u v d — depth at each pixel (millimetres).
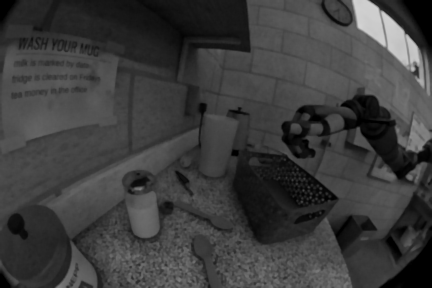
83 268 77
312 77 736
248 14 202
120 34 179
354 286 348
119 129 266
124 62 219
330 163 845
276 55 774
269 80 846
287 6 602
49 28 56
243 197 358
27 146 82
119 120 259
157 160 411
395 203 567
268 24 711
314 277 141
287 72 788
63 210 134
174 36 331
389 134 192
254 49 808
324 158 855
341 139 769
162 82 363
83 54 131
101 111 206
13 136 56
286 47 731
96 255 141
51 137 122
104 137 231
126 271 139
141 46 242
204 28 298
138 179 181
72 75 129
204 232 256
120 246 178
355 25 420
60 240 60
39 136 100
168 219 271
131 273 139
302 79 767
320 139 833
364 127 287
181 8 205
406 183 464
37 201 96
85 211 181
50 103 108
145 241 206
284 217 198
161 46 301
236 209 336
